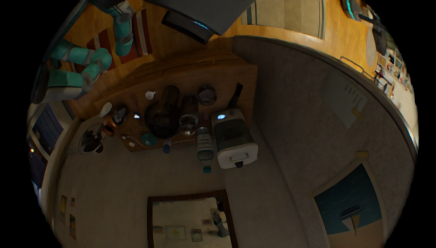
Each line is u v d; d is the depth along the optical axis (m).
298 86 0.378
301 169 0.433
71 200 0.338
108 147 0.790
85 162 0.656
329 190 0.268
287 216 0.449
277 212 0.473
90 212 0.365
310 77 0.305
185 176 0.635
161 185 0.593
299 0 0.560
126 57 0.845
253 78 0.519
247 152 0.486
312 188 0.359
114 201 0.482
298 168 0.455
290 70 0.395
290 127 0.487
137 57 0.898
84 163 0.646
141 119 0.560
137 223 0.423
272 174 0.618
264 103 0.702
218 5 0.192
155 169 0.663
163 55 0.983
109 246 0.258
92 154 0.729
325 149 0.297
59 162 0.460
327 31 0.816
